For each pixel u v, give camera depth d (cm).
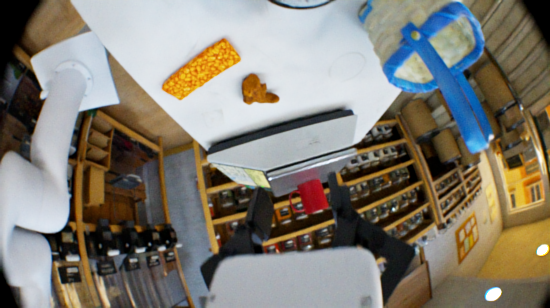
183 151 181.8
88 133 66.1
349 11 17.6
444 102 110.8
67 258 28.9
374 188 186.9
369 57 27.7
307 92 35.2
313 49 24.2
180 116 29.8
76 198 51.0
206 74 21.7
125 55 13.7
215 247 126.0
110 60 60.0
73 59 13.1
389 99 45.8
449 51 16.5
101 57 18.1
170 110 27.2
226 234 159.7
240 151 41.1
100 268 50.8
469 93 16.9
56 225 11.3
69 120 15.5
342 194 13.0
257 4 14.9
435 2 7.3
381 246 9.2
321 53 25.4
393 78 18.3
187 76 20.7
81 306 29.9
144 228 101.3
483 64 68.3
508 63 45.1
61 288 21.9
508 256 117.8
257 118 39.5
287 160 40.2
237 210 155.8
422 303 140.4
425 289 146.3
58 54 9.1
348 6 16.7
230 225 136.7
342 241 9.7
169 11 11.8
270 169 40.5
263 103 34.9
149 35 13.3
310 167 40.4
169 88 21.2
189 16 13.6
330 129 41.8
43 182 9.1
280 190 58.0
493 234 189.8
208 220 131.4
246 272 9.3
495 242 184.9
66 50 10.2
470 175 172.9
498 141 168.8
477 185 171.2
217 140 43.1
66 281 26.6
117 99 29.8
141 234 97.3
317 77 31.2
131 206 132.0
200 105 29.3
